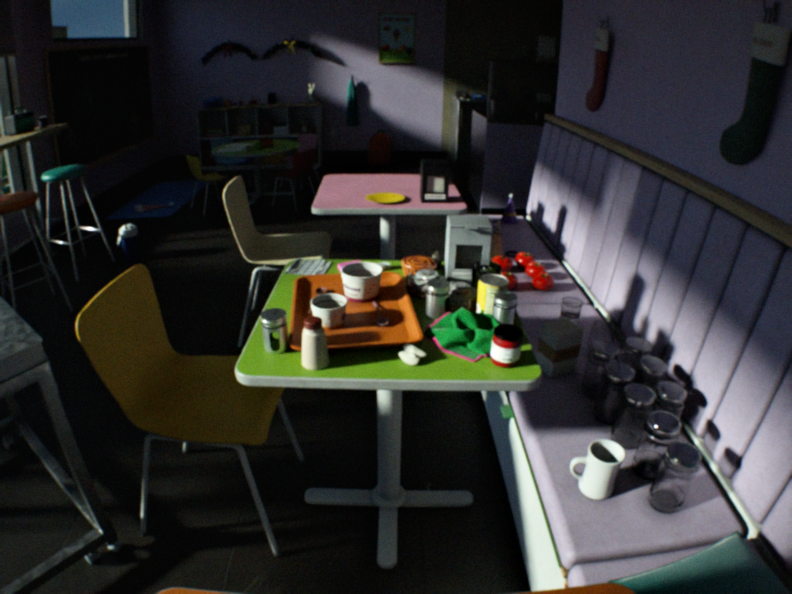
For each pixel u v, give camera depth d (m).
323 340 1.119
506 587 1.435
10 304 3.014
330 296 1.333
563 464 1.282
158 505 1.670
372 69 6.298
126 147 5.398
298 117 6.526
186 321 2.873
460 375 1.126
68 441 1.249
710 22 1.353
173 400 1.507
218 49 6.035
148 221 4.567
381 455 1.609
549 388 1.583
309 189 5.537
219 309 3.013
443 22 6.046
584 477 1.181
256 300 2.965
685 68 1.542
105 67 4.712
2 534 1.440
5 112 3.404
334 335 1.262
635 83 1.929
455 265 1.556
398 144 6.739
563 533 1.088
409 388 1.115
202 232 4.264
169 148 6.646
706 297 1.359
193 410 1.471
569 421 1.438
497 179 4.393
